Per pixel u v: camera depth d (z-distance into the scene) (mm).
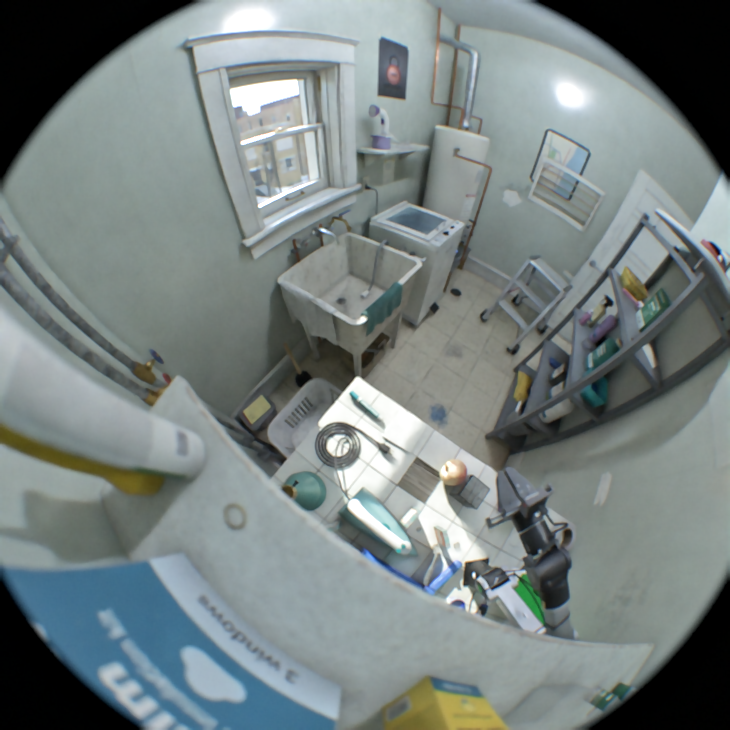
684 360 287
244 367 1369
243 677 51
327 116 676
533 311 2201
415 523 616
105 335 457
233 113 363
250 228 822
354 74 470
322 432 737
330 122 710
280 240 1008
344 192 1067
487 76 554
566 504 685
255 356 1406
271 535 154
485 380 1817
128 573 65
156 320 699
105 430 76
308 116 674
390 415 767
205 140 390
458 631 111
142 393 406
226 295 963
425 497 657
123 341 593
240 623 107
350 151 890
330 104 606
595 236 1131
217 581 129
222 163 505
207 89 212
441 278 1746
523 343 1995
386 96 689
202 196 556
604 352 712
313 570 143
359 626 119
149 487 146
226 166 527
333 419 761
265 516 161
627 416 566
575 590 330
